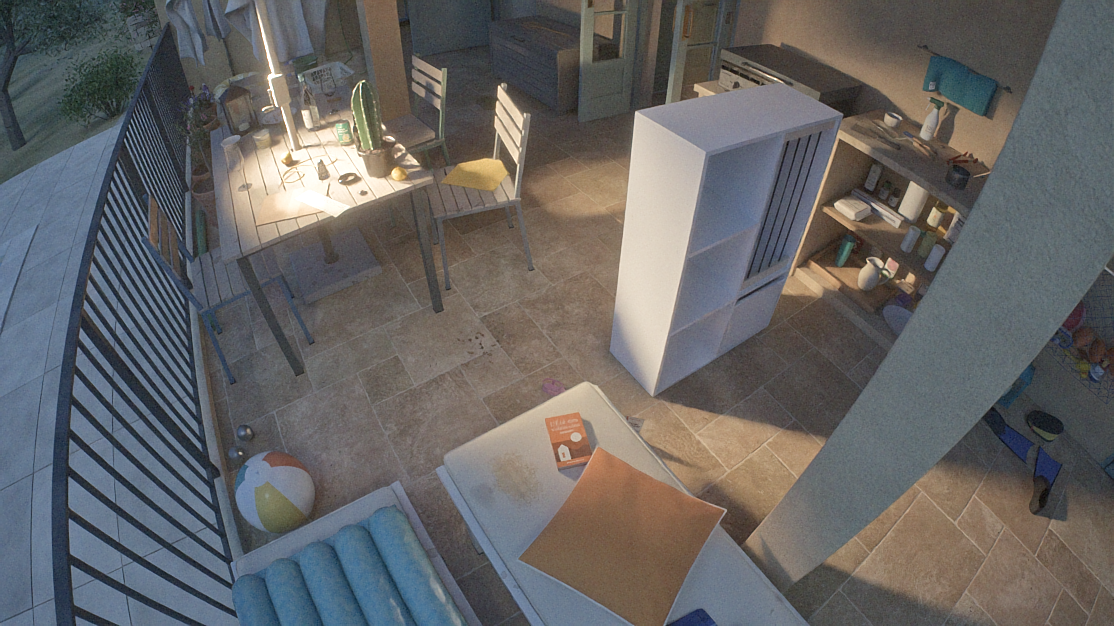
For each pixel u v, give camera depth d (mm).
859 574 1580
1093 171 406
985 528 1642
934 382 730
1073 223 452
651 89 4104
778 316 2483
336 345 2316
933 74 1913
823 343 2360
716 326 2179
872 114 2216
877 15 2073
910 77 2088
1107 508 1602
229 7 2634
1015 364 587
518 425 1639
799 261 2647
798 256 2597
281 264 2724
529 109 4094
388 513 1299
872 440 893
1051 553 1512
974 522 1667
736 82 2463
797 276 2678
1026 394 2110
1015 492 1736
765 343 2360
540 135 3752
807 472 1095
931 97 1955
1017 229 525
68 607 569
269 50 1791
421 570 1195
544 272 2676
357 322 2418
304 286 2503
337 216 1789
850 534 1029
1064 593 1380
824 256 2716
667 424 2056
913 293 2542
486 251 2791
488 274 2661
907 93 2143
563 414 1664
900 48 2058
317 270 2589
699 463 1931
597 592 1202
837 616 1481
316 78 4817
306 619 1079
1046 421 1923
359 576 1166
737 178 1737
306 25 3013
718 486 1860
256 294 1820
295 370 2159
